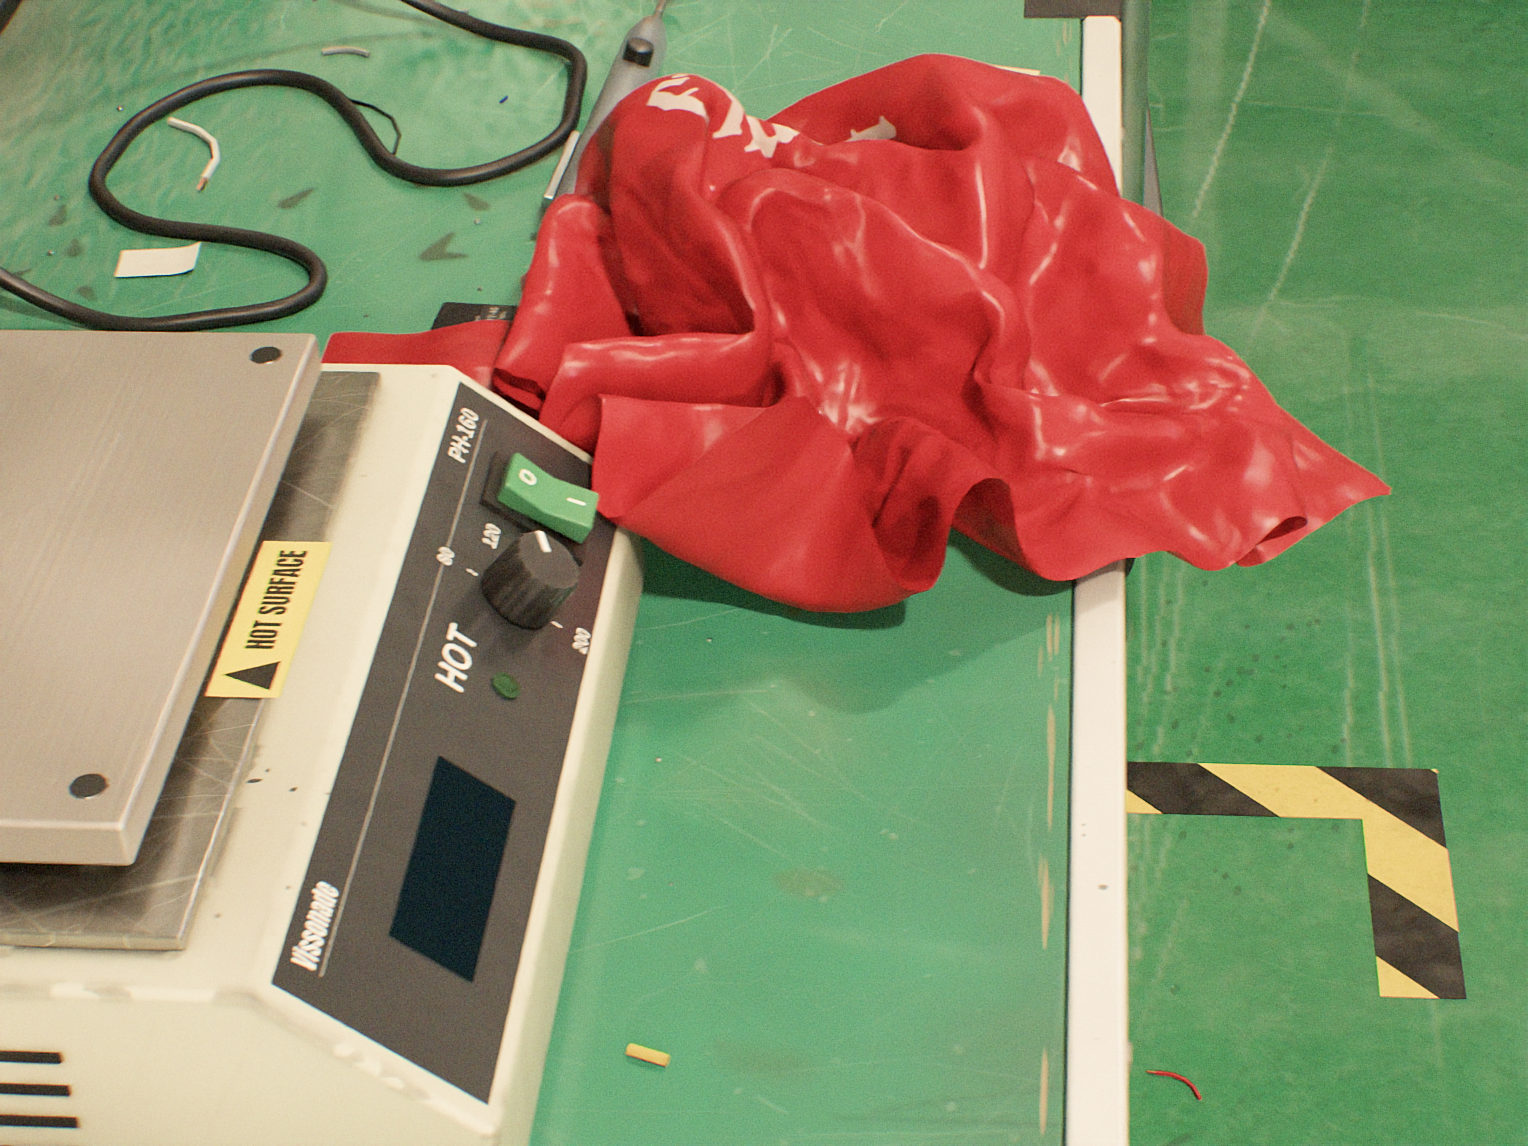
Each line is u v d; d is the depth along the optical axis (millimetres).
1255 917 1773
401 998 538
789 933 613
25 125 909
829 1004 596
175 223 848
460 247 840
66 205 868
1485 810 1840
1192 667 1963
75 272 837
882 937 611
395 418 658
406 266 833
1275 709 1925
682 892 624
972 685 675
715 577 711
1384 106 2560
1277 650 1973
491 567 629
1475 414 2183
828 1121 571
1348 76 2606
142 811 532
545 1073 585
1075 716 665
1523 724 1903
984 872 625
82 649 563
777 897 622
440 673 603
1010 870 626
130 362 643
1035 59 916
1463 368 2232
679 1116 574
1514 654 1960
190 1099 532
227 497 601
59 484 607
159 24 960
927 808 642
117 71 935
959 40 928
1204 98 2585
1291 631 1989
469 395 671
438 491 641
